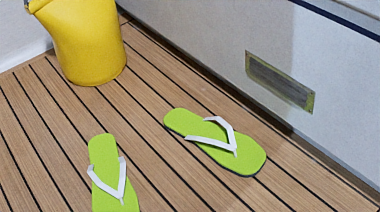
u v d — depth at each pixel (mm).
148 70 1125
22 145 973
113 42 1071
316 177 729
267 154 805
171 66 1127
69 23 1014
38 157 931
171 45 1207
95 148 904
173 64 1132
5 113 1086
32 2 989
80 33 1020
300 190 710
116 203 768
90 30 1026
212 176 793
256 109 925
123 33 1312
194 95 1006
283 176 749
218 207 727
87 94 1091
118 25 1109
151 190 796
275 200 708
